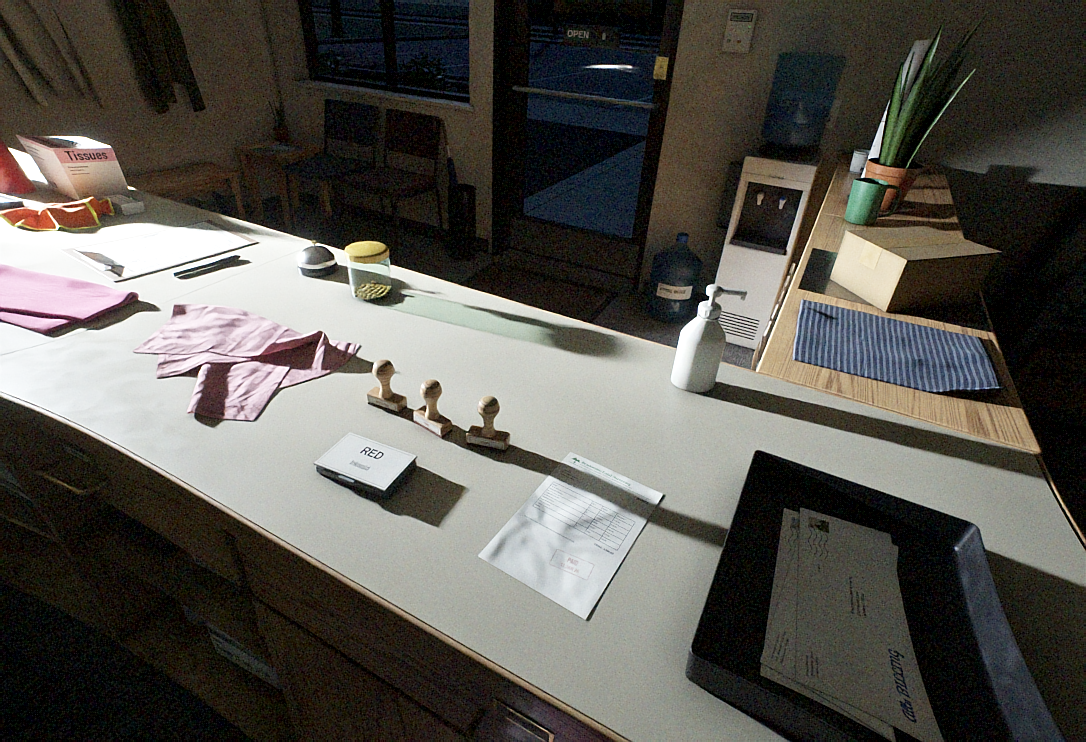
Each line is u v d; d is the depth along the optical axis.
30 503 1.391
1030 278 2.587
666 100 2.965
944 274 1.234
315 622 0.742
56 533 1.220
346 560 0.635
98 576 1.317
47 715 1.427
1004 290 2.653
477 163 3.679
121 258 1.271
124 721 1.395
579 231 3.706
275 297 1.160
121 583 1.367
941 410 0.941
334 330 1.061
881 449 0.848
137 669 1.480
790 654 0.561
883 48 2.471
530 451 0.803
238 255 1.307
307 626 0.762
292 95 4.169
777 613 0.599
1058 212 2.478
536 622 0.584
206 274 1.234
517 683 0.533
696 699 0.526
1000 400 0.976
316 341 1.013
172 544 1.219
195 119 3.754
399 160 3.968
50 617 1.605
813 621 0.591
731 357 2.934
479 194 3.777
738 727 0.508
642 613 0.599
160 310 1.090
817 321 1.185
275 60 4.099
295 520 0.679
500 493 0.732
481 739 0.658
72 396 0.857
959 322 1.221
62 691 1.460
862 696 0.532
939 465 0.824
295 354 0.979
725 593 0.621
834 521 0.711
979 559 0.639
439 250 3.963
